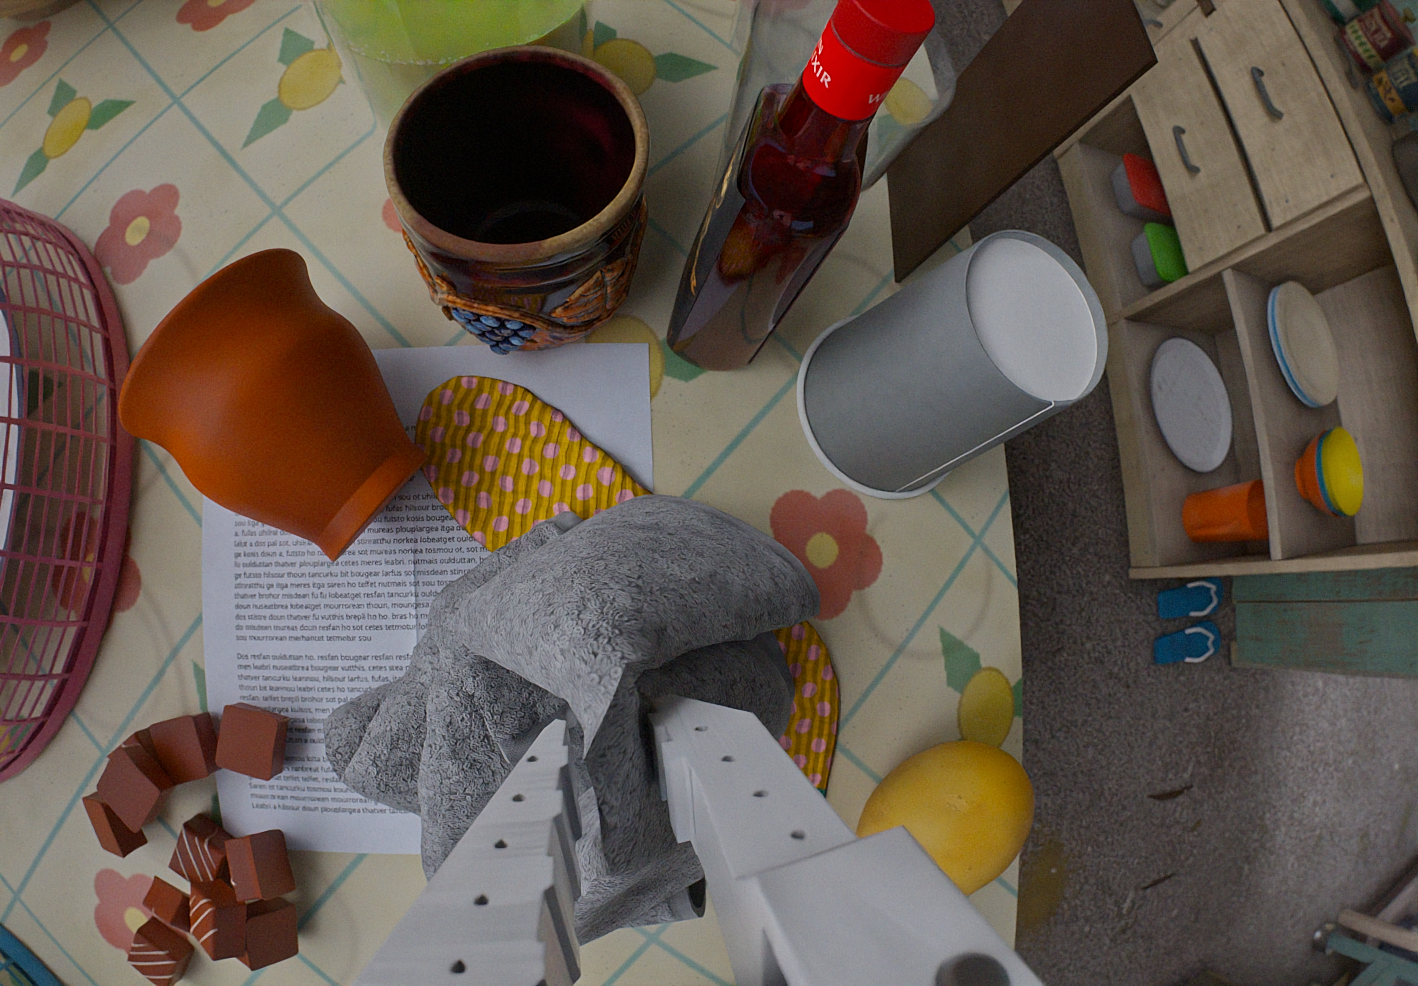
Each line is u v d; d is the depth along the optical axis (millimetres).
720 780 83
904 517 283
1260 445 894
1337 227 719
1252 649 1199
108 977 175
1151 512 1166
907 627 276
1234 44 768
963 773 220
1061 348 184
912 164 278
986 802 210
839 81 120
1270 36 691
